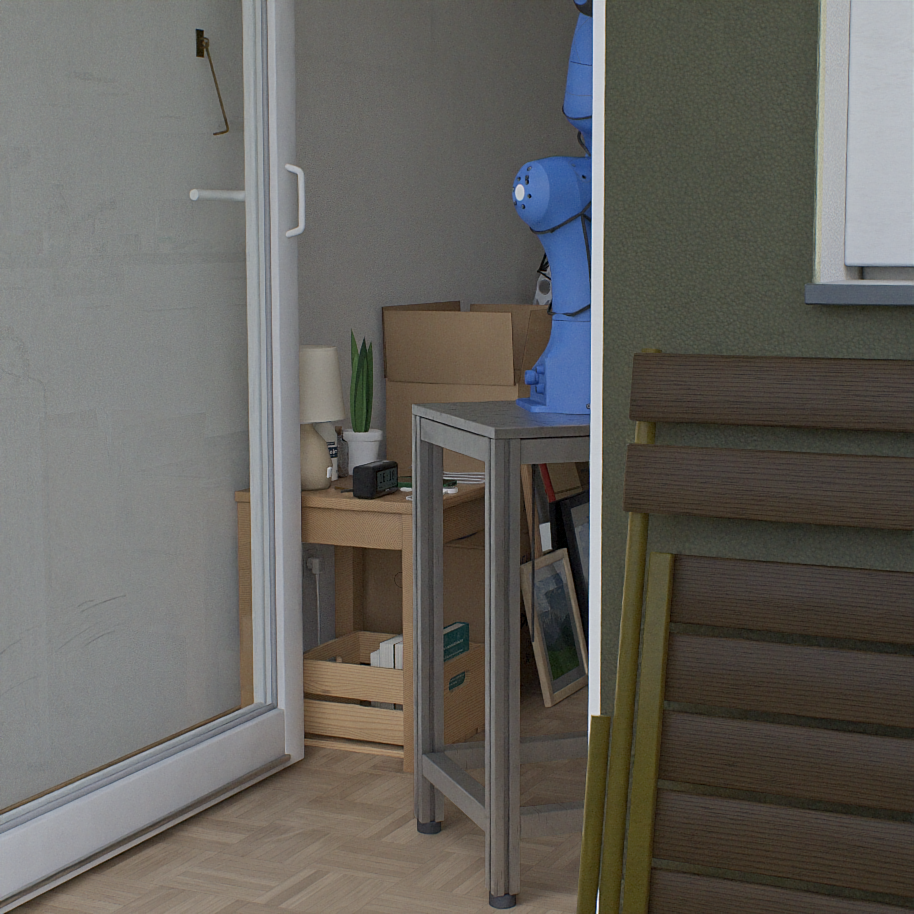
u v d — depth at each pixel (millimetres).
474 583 3733
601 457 1745
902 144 1590
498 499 2547
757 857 1512
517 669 2587
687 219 1569
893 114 1591
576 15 4948
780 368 1514
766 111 1528
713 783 1534
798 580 1518
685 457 1543
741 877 1616
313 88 3683
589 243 2692
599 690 1773
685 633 1558
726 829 1526
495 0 4463
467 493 3379
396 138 4024
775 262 1540
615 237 1599
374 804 3109
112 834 2802
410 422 3970
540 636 3746
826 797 1492
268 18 3118
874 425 1477
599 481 1748
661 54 1562
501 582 2563
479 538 3811
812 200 1520
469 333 3866
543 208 2660
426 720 2927
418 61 4102
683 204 1569
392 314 3936
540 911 2616
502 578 2563
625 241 1596
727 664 1537
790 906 1497
